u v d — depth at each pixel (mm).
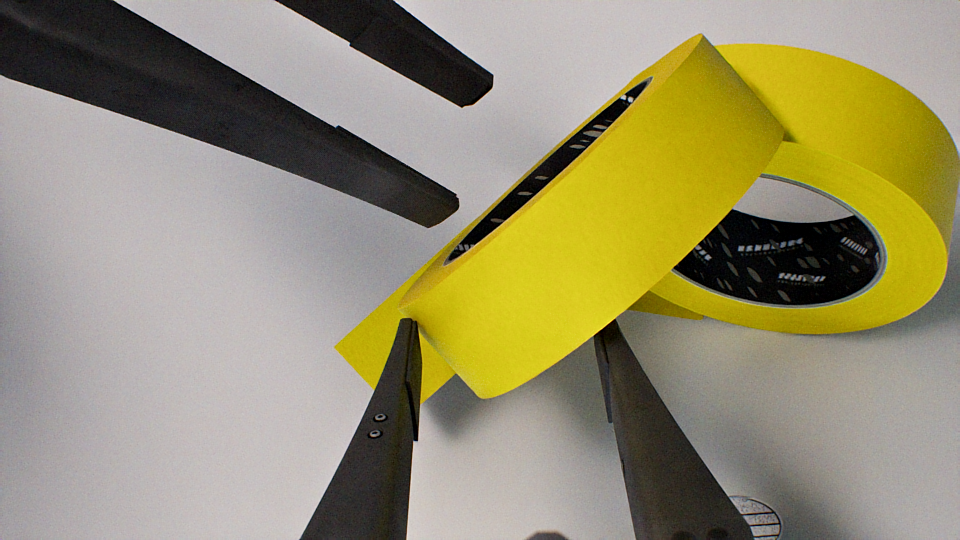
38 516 491
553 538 121
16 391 524
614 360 316
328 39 590
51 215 571
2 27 286
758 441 445
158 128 584
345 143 326
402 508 283
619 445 301
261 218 544
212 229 547
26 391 523
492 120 545
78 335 533
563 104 541
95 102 311
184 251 544
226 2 618
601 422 462
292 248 532
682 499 255
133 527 480
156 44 303
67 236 562
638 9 560
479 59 564
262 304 521
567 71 550
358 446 288
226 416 497
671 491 258
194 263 539
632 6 561
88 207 568
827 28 532
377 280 515
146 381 513
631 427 284
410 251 519
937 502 421
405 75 366
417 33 352
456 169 535
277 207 545
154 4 628
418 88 563
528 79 552
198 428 497
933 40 517
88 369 522
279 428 489
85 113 599
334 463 476
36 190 580
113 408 510
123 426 504
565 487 452
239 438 490
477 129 544
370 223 530
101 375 519
